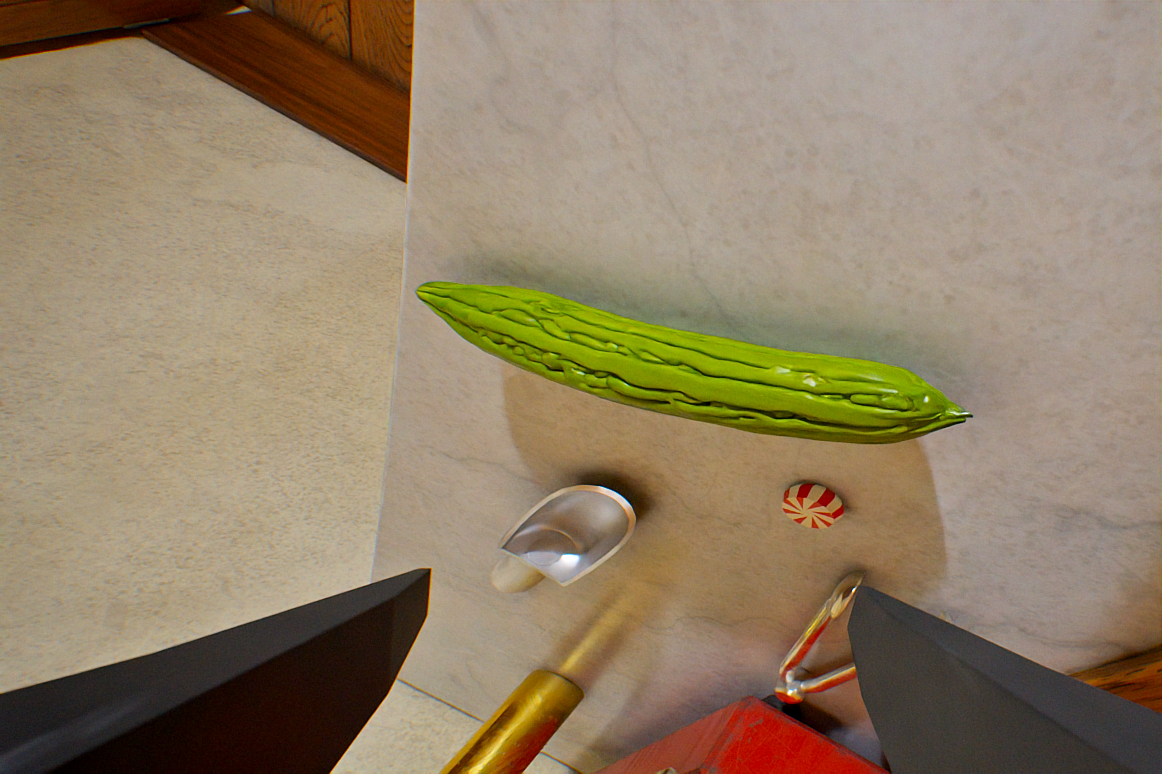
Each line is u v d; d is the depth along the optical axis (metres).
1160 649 0.308
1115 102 0.170
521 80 0.223
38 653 0.759
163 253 1.053
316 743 0.090
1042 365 0.228
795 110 0.198
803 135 0.202
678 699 0.566
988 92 0.178
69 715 0.063
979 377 0.240
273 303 1.067
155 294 1.014
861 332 0.244
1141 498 0.252
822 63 0.187
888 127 0.192
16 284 0.959
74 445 0.875
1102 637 0.317
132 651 0.784
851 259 0.225
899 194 0.204
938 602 0.344
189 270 1.052
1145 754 0.073
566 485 0.392
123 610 0.801
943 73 0.179
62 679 0.069
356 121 1.311
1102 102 0.171
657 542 0.402
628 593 0.463
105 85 1.186
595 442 0.352
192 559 0.848
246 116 1.251
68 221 1.032
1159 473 0.242
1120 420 0.232
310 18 1.367
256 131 1.240
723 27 0.190
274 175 1.200
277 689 0.079
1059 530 0.279
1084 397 0.231
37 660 0.756
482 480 0.422
